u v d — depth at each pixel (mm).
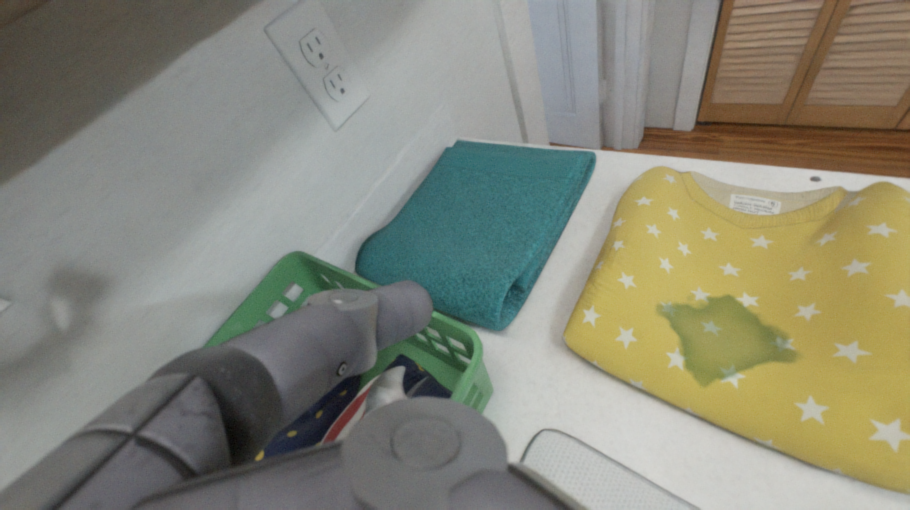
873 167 1216
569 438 277
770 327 256
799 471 226
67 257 263
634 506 241
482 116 632
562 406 294
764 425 224
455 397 226
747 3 1193
